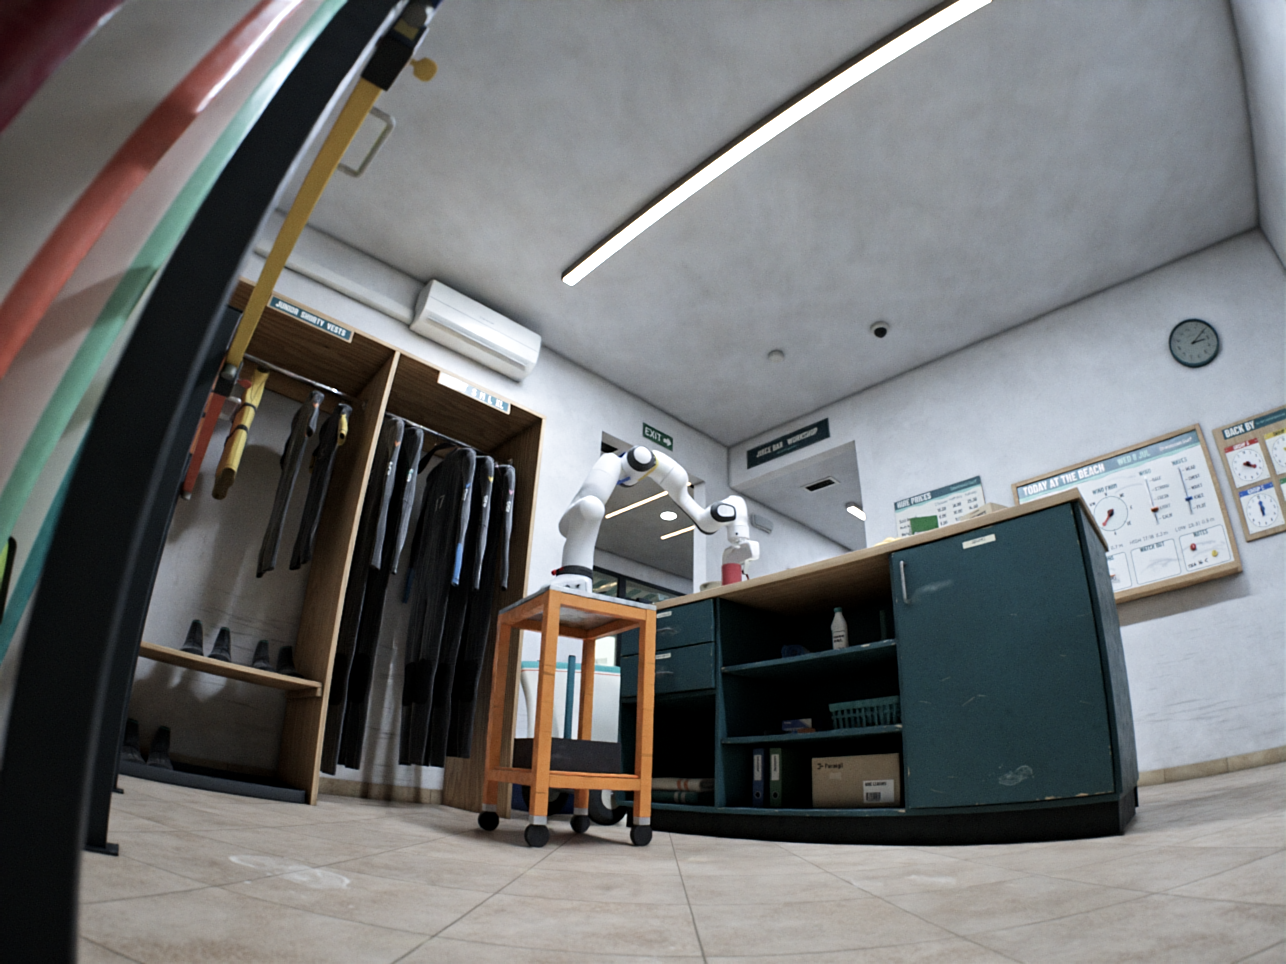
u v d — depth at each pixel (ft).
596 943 2.273
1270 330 8.088
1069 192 8.903
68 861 0.563
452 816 7.543
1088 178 8.554
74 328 1.662
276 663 8.209
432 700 8.774
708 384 15.030
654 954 2.145
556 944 2.218
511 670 8.956
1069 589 4.833
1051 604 4.918
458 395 9.933
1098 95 7.125
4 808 0.522
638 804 5.990
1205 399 8.899
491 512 9.969
